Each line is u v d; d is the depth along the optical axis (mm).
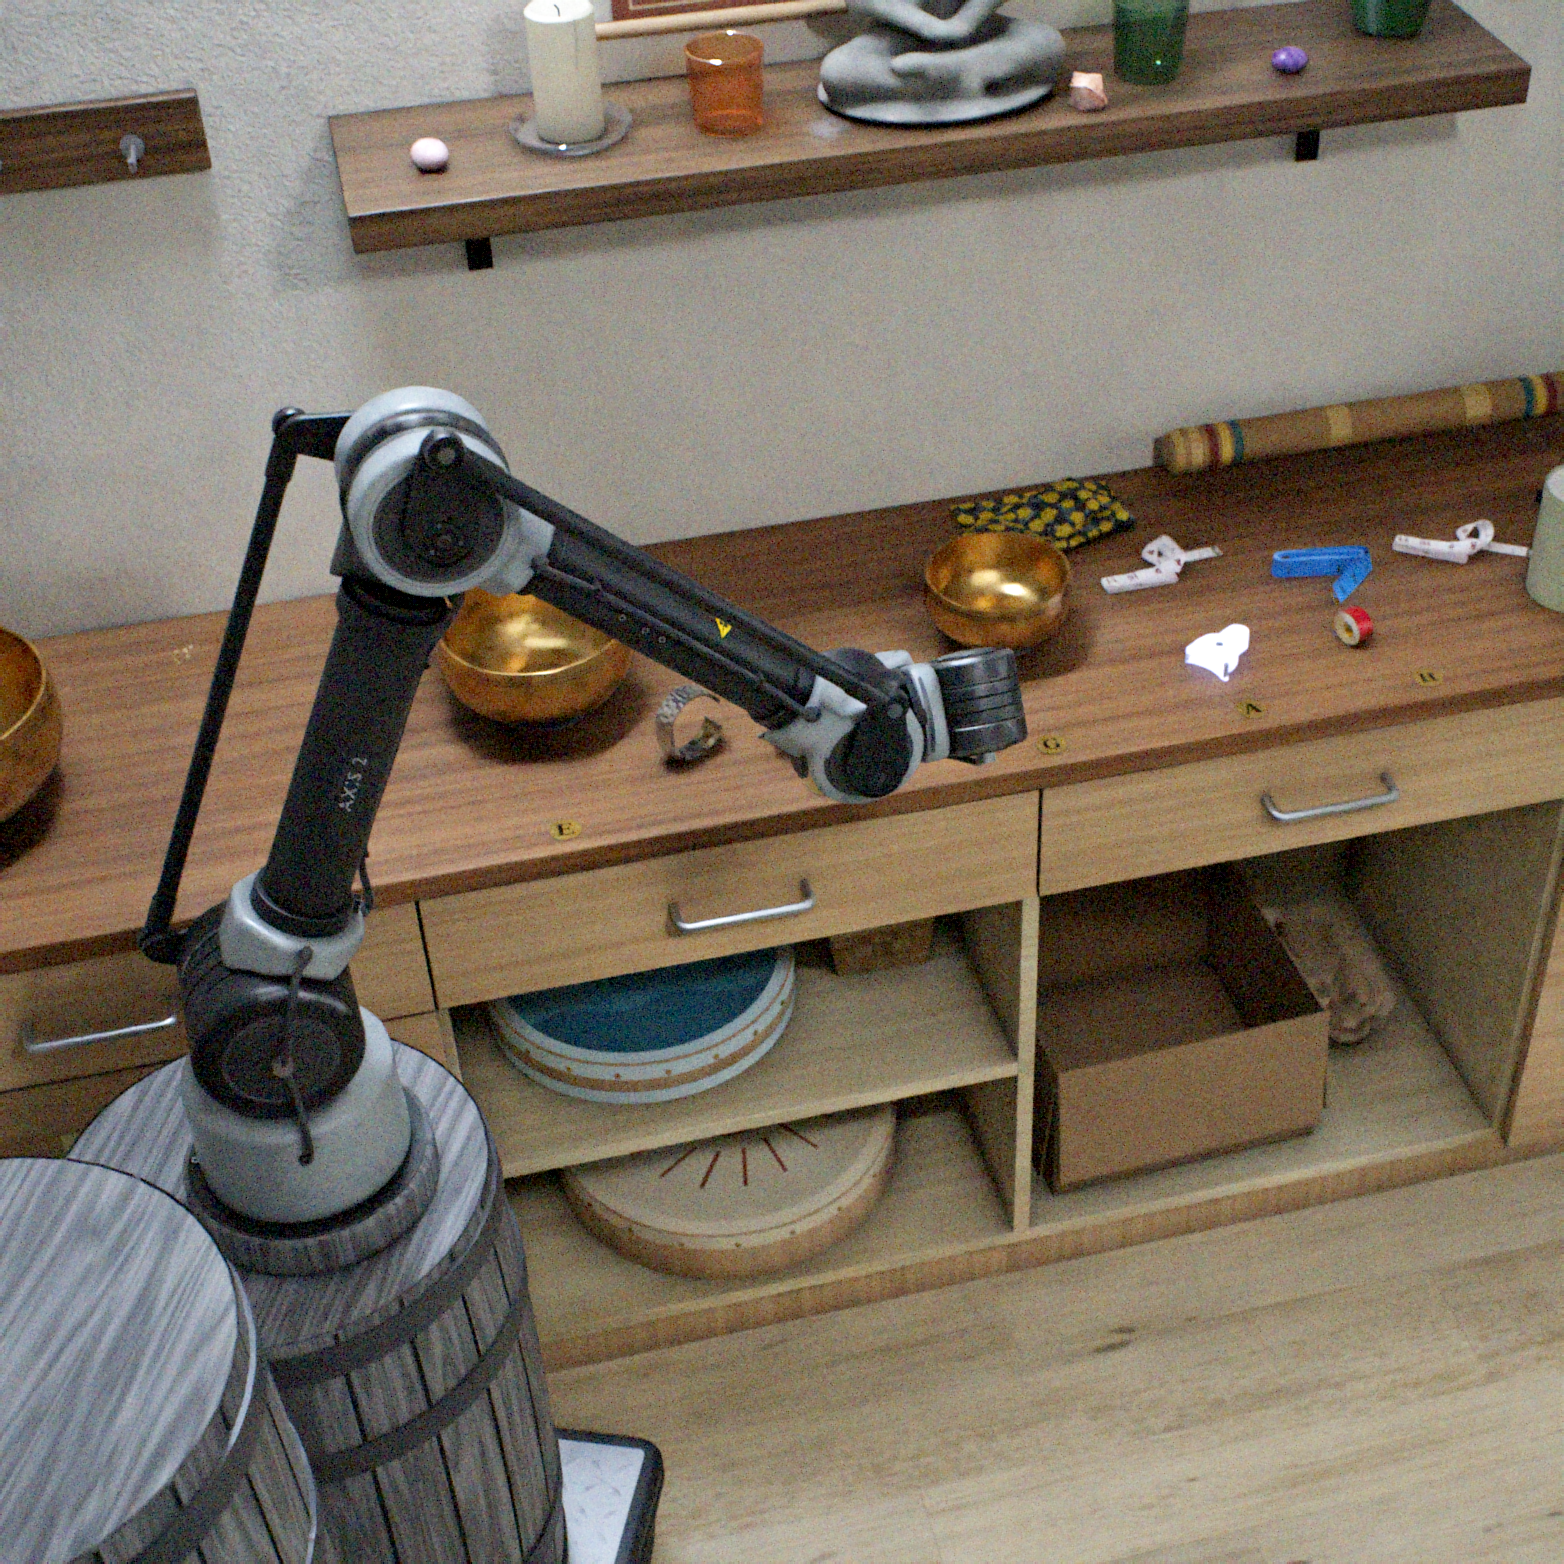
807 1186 2661
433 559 1523
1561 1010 2672
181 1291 1474
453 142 2106
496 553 1556
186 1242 1505
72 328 2226
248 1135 1773
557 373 2384
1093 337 2517
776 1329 2740
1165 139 2146
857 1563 2502
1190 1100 2692
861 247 2382
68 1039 2105
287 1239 1822
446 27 2138
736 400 2455
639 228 2308
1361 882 3075
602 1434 2438
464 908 2170
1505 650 2355
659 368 2409
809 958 2655
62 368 2248
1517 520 2536
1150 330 2530
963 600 2396
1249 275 2518
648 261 2332
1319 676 2327
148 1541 1366
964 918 2658
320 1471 1880
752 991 2527
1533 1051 2706
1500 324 2642
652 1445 2426
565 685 2196
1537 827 2557
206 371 2287
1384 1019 2895
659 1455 2418
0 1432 1395
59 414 2276
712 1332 2725
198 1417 1401
